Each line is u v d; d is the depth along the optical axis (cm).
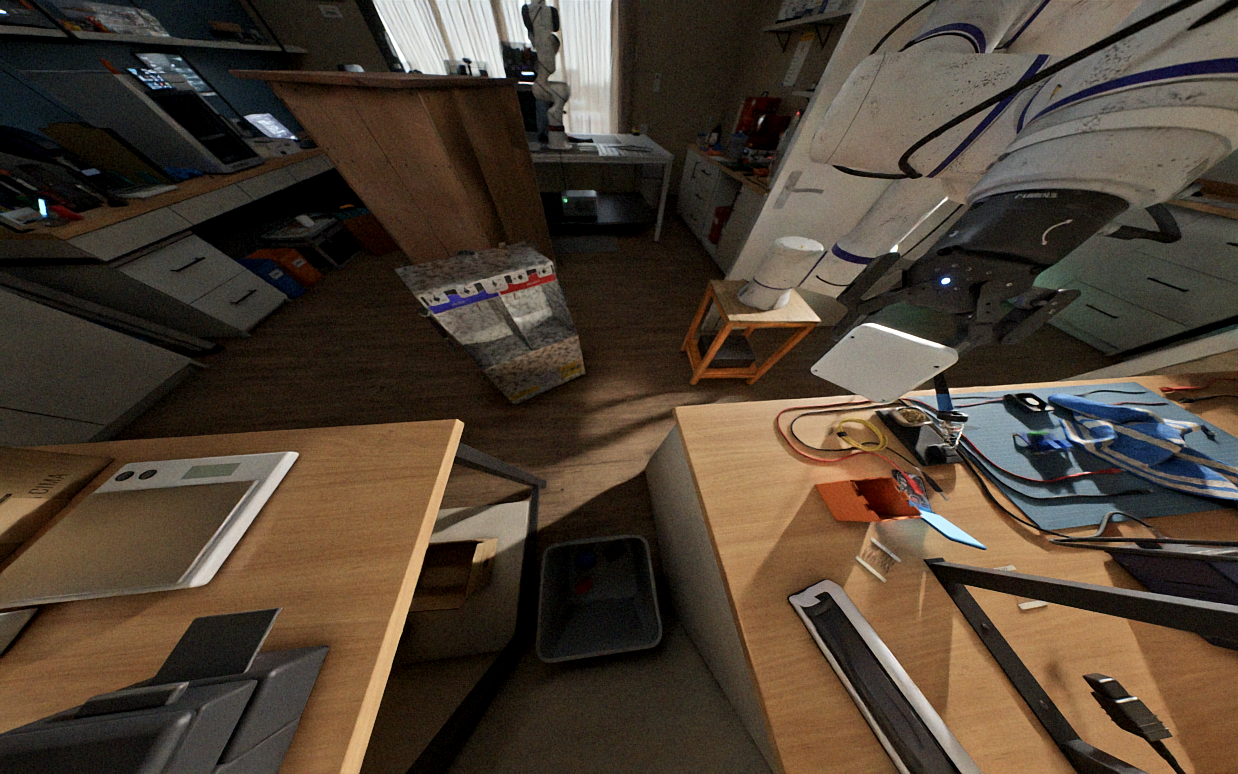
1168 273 162.7
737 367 148.2
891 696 28.9
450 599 70.4
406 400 143.1
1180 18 14.2
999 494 47.8
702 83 298.9
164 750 17.2
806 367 169.4
